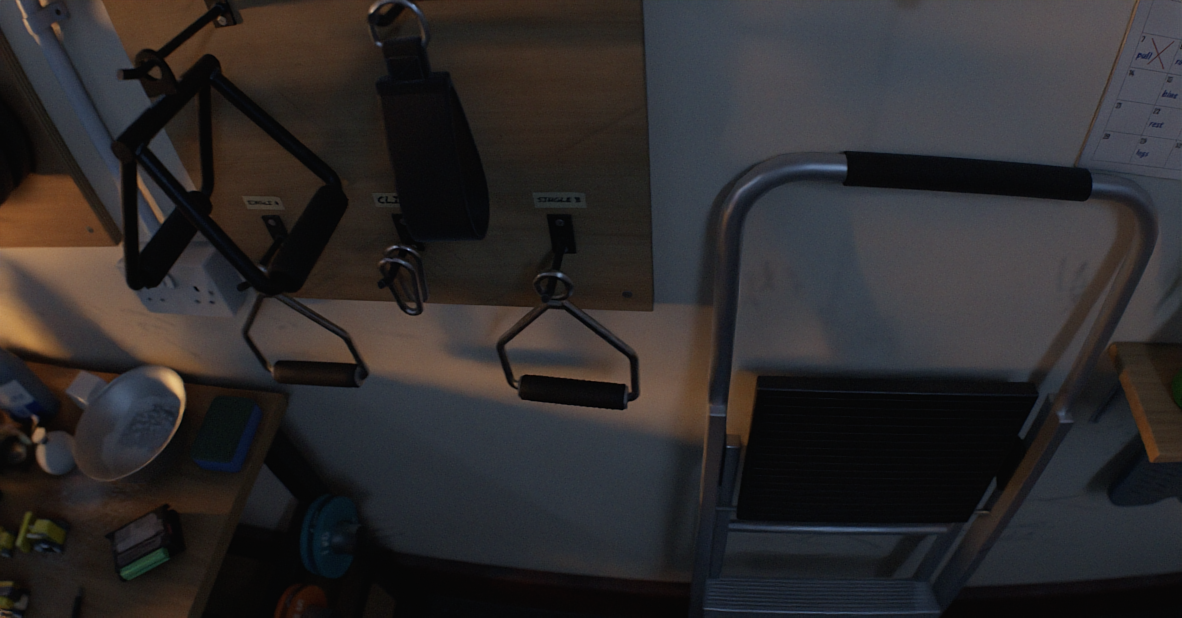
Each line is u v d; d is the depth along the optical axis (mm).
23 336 945
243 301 774
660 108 518
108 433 784
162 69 398
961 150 503
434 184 465
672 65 489
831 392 675
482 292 679
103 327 874
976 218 551
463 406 880
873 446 721
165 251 503
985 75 451
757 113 510
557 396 683
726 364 662
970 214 549
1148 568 1112
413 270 599
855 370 728
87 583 652
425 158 454
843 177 512
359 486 1133
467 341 773
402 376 846
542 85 495
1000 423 674
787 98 496
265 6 461
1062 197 486
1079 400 722
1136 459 752
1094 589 1144
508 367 675
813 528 909
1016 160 500
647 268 626
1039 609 1217
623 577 1297
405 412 913
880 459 732
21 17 489
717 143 536
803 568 1174
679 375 771
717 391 687
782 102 499
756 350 722
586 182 560
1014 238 560
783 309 669
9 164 569
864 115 496
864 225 576
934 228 567
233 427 764
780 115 508
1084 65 426
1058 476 858
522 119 520
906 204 552
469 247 633
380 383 866
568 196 573
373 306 747
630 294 654
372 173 578
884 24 438
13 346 981
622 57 470
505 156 549
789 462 754
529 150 542
